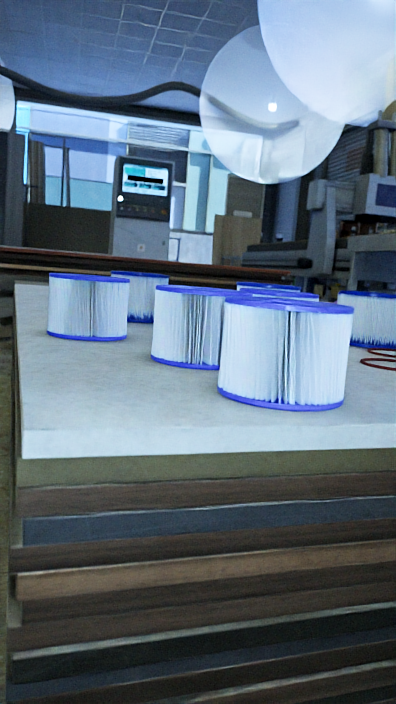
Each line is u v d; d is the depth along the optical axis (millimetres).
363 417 420
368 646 439
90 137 15565
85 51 10187
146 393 440
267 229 14614
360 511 406
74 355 587
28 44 10075
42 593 342
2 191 7337
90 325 719
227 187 12086
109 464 346
